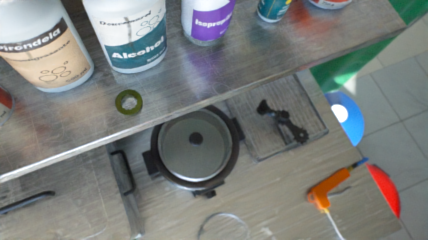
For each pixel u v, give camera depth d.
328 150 0.932
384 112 1.925
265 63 0.476
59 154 0.424
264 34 0.495
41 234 0.598
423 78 2.010
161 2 0.352
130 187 0.862
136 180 0.896
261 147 0.930
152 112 0.447
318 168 0.913
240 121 0.958
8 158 0.421
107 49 0.400
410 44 2.098
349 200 0.883
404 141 1.861
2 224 0.603
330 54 0.484
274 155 0.902
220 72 0.470
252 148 0.929
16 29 0.300
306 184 0.897
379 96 1.962
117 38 0.369
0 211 0.581
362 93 1.968
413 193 1.756
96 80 0.463
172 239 0.842
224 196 0.883
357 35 0.496
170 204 0.874
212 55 0.480
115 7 0.313
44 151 0.425
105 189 0.630
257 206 0.874
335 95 1.525
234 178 0.901
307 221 0.862
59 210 0.613
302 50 0.485
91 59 0.450
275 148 0.893
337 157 0.925
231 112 0.949
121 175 0.759
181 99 0.454
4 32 0.300
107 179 0.637
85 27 0.496
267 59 0.479
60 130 0.436
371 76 2.012
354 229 0.856
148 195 0.881
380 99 1.955
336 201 0.881
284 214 0.868
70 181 0.633
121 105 0.443
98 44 0.485
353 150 0.933
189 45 0.486
